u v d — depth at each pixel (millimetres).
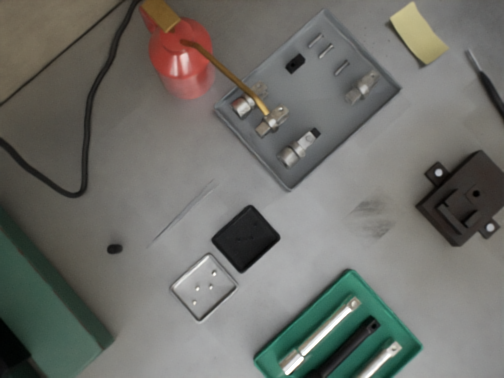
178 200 565
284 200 564
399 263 558
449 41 582
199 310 550
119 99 576
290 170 565
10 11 468
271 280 556
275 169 565
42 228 562
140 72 579
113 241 560
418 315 552
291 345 546
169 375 546
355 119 570
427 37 582
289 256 558
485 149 570
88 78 578
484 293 554
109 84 578
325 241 560
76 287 555
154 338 550
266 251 547
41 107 575
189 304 550
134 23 585
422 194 564
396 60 580
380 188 566
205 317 540
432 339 549
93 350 500
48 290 506
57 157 569
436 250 559
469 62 580
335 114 571
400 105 575
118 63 580
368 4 587
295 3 587
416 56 581
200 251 559
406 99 576
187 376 546
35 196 565
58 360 499
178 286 552
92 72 579
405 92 577
